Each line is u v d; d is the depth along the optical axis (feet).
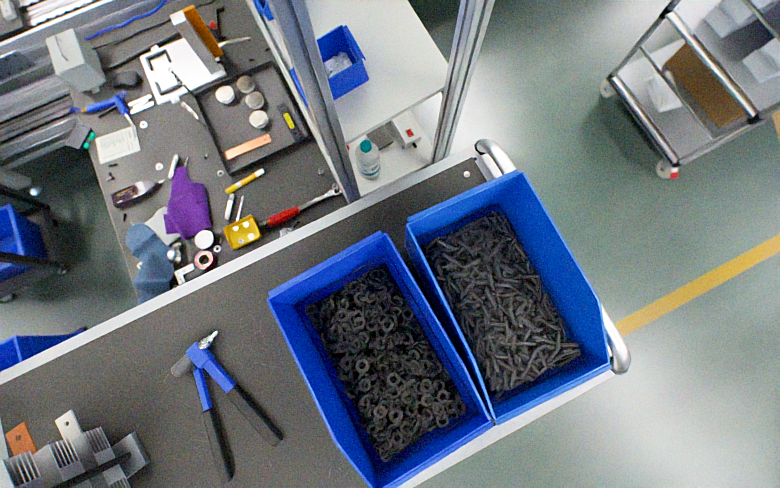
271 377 2.174
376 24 2.839
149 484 2.061
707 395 5.561
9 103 5.187
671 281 5.970
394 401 1.971
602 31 7.114
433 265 2.138
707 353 5.699
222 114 4.124
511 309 2.020
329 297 2.184
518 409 1.862
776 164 6.381
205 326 2.255
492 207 2.351
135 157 4.042
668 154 5.913
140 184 3.875
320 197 3.801
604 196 6.338
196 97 4.132
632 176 6.408
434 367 2.004
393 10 2.833
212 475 2.062
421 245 2.200
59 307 6.169
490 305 2.088
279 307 1.893
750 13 4.462
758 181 6.319
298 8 1.411
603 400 5.587
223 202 3.888
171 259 3.631
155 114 4.160
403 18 2.807
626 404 5.565
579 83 6.864
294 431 2.102
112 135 4.111
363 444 2.036
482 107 6.807
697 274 5.984
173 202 3.798
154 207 3.898
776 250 6.034
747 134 6.527
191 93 4.103
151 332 2.257
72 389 2.192
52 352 2.253
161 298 2.310
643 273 6.013
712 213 6.212
